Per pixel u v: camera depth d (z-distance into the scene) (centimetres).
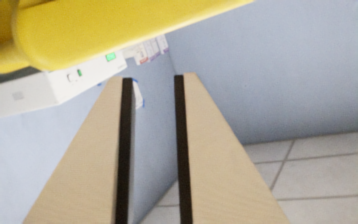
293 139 395.9
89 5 89.6
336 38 350.2
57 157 279.7
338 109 370.5
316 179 316.9
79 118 302.4
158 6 97.3
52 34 86.3
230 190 6.6
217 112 7.8
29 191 257.1
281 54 374.0
